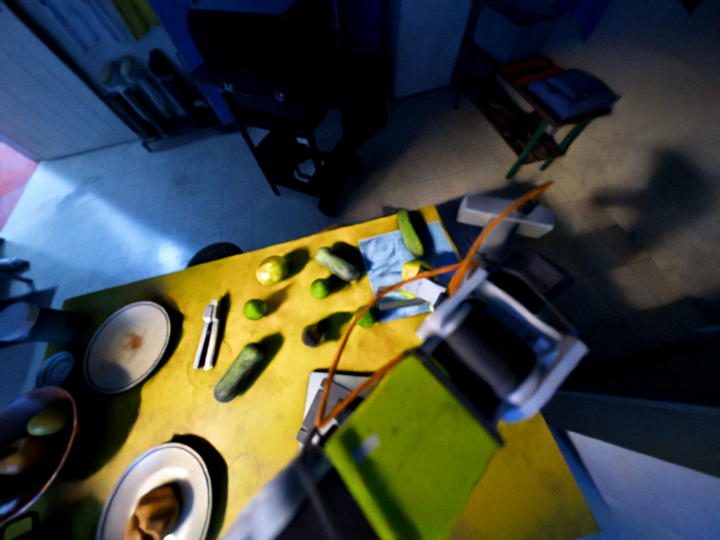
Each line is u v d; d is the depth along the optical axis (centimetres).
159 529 39.7
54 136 211.8
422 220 66.6
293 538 10.4
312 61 98.1
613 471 37.8
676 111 106.4
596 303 120.9
